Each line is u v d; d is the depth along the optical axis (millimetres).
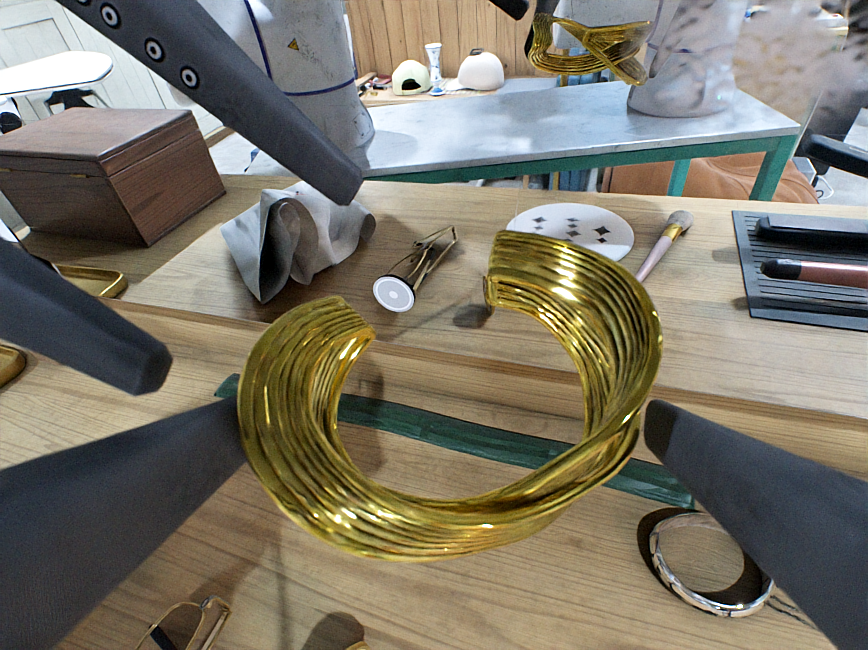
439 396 411
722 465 70
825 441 315
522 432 375
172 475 63
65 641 293
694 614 272
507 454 359
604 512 321
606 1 160
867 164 168
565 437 368
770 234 194
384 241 258
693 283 219
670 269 218
